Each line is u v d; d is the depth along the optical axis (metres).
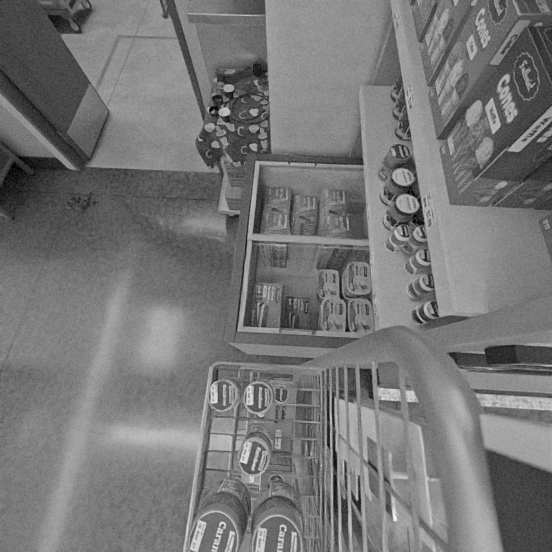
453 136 0.465
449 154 0.474
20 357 1.846
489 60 0.387
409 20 0.657
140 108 2.697
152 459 1.634
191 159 2.463
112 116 2.658
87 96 2.367
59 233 2.191
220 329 1.913
